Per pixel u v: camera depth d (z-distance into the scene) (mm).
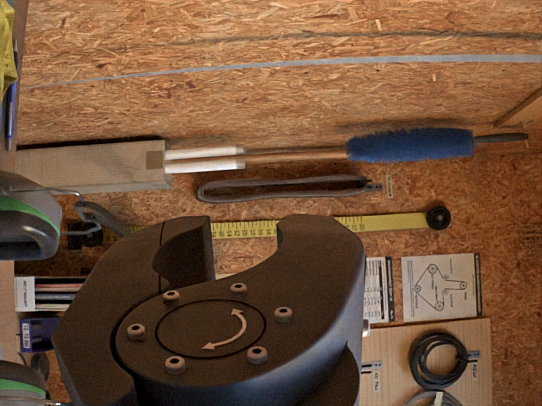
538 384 1741
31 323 1656
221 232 1810
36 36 806
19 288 1496
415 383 1727
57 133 1347
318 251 155
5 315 578
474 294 1788
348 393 114
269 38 892
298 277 140
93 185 1383
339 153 1615
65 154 1394
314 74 1065
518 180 1852
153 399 103
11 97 607
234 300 129
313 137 1543
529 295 1790
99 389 98
